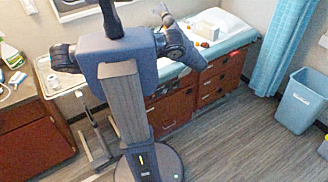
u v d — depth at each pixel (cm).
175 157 165.3
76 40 173.4
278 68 191.8
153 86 90.7
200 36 184.7
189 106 202.3
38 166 170.8
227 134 208.3
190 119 219.1
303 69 189.3
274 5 184.6
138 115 86.1
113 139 208.9
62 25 160.6
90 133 214.7
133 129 92.3
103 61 77.1
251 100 237.8
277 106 230.5
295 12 153.4
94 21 172.2
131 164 111.4
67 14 158.0
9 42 148.2
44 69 141.2
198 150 197.4
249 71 244.0
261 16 200.2
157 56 88.0
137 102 80.6
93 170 187.5
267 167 183.9
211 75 191.0
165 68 157.0
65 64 82.2
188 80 179.7
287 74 214.4
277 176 178.3
